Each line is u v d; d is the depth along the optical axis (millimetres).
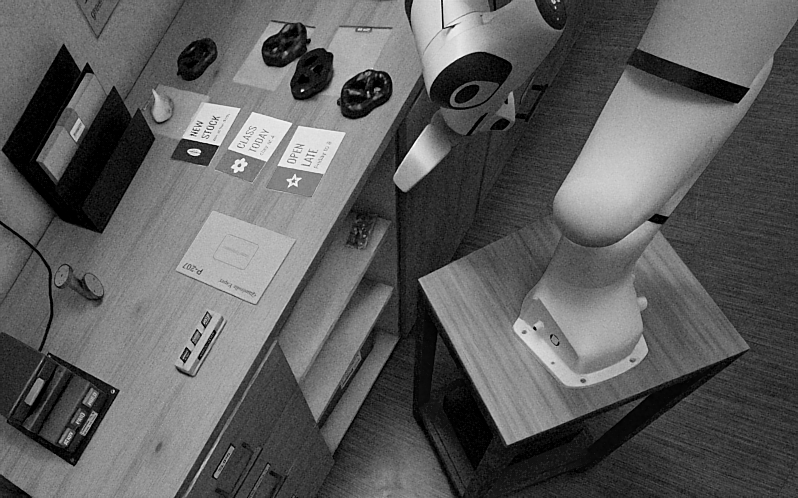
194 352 857
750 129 1494
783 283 1379
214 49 1013
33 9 871
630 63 469
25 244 1055
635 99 477
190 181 974
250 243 891
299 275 846
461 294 927
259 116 953
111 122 971
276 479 1199
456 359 934
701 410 1375
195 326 893
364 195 1099
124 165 994
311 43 952
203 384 860
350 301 1389
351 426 1692
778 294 1377
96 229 1017
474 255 936
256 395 897
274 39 962
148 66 1088
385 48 893
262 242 883
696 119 462
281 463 1175
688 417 1382
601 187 519
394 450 1626
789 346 1343
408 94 857
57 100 941
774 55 1518
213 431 836
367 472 1639
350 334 1367
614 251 651
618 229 539
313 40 952
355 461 1660
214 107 995
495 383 872
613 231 542
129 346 932
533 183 1674
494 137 1381
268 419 992
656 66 444
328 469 1561
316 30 955
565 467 1331
